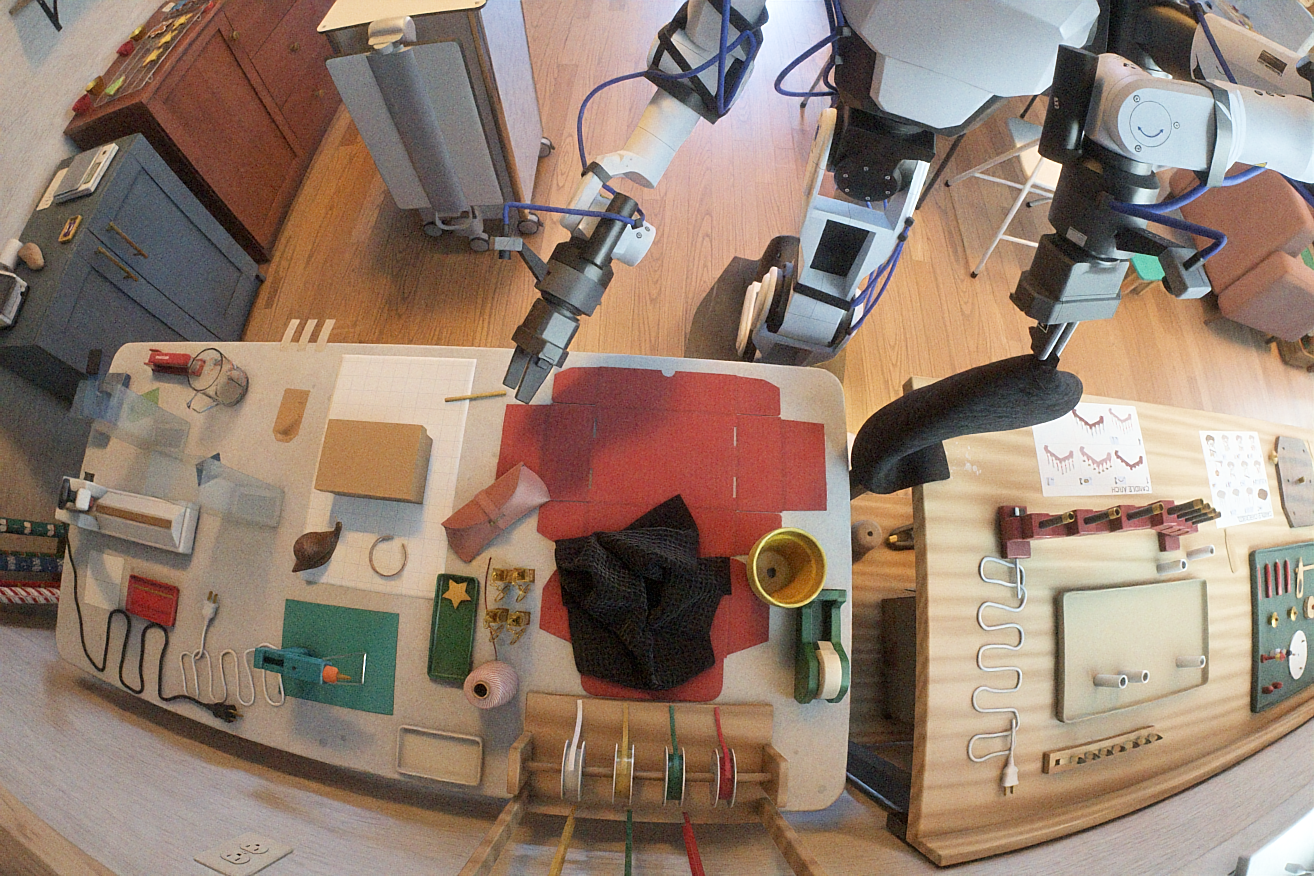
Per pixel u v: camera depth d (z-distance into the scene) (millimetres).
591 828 720
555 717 690
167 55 1069
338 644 724
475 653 730
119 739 579
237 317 1633
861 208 856
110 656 687
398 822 637
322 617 735
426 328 1721
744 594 760
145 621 715
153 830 383
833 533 790
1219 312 1709
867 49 498
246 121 1502
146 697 672
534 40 2221
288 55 1615
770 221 1871
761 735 684
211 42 1212
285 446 821
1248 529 720
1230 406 1685
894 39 454
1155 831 440
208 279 1467
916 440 669
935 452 763
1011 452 770
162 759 583
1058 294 400
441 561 770
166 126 1139
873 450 748
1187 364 1743
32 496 1101
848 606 755
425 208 1692
